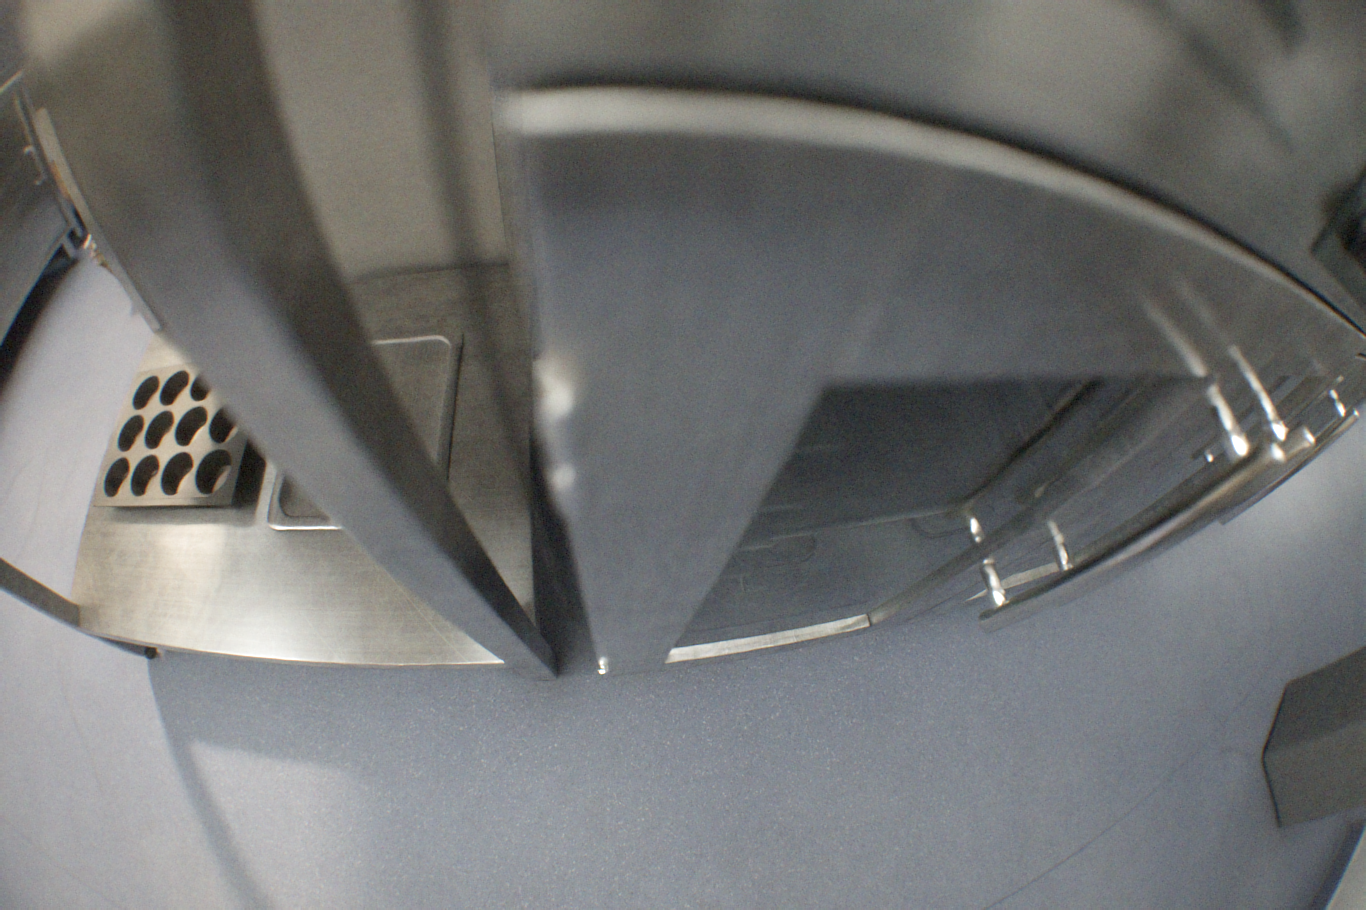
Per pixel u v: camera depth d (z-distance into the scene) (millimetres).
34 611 483
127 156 51
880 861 594
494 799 600
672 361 115
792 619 590
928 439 790
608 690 713
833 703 735
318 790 545
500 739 650
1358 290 124
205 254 77
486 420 679
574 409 112
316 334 119
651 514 184
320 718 608
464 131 656
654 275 93
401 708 647
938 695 750
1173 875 498
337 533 564
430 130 639
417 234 788
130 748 453
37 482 633
